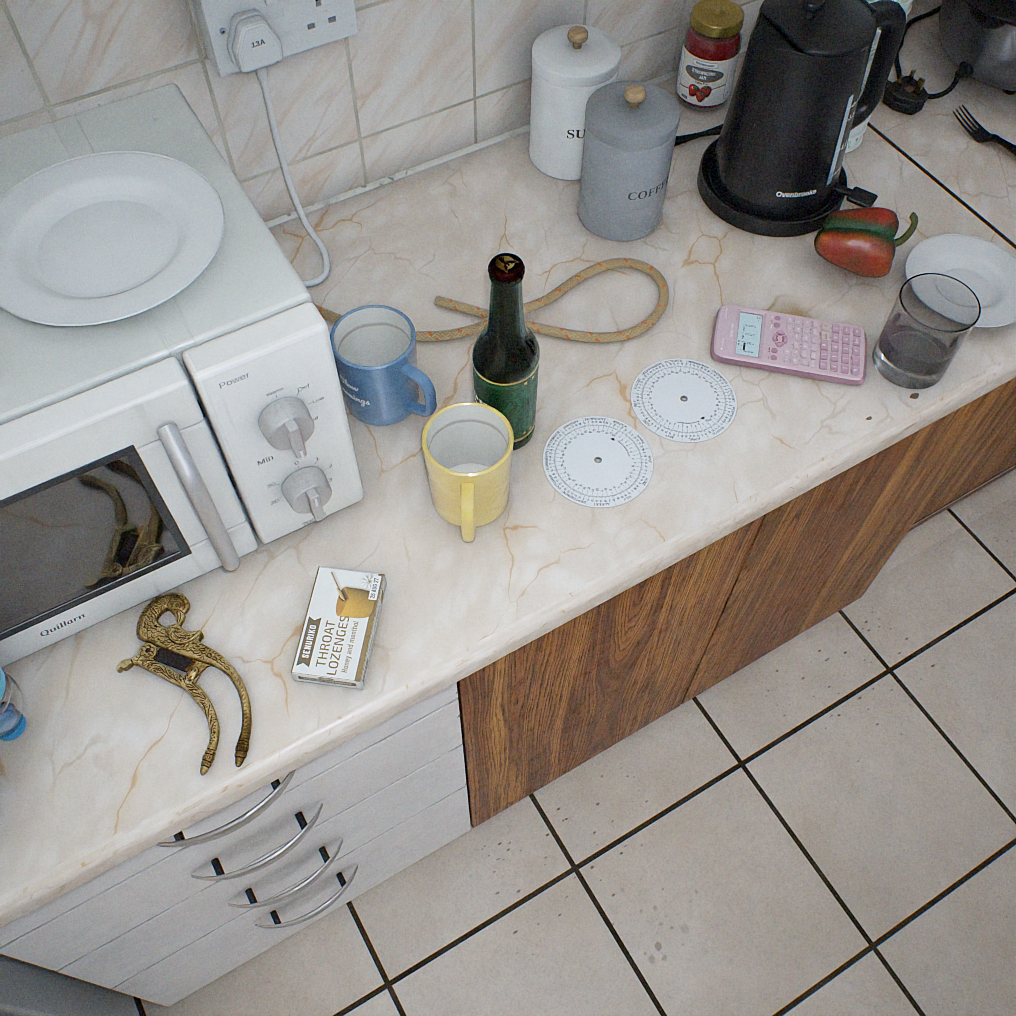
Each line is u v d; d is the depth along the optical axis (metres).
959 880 1.587
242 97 1.007
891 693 1.756
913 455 1.244
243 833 1.009
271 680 0.849
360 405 0.966
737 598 1.316
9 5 0.826
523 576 0.906
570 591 0.898
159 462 0.742
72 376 0.692
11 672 0.850
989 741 1.710
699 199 1.180
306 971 1.504
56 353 0.703
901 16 1.044
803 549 1.305
